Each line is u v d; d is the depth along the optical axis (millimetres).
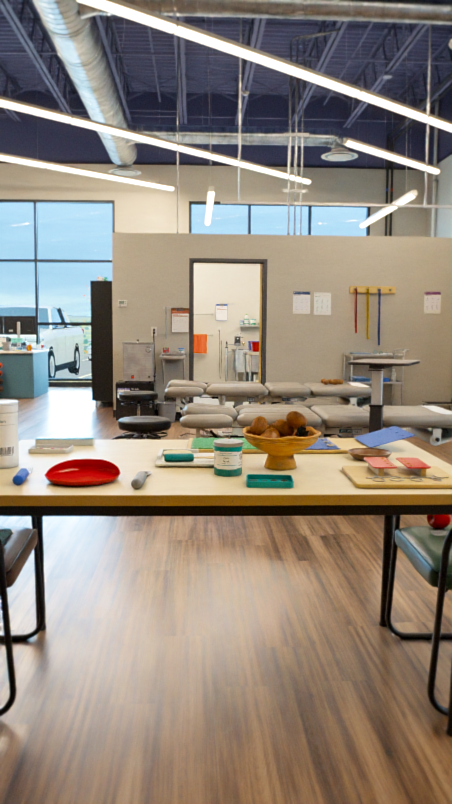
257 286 13450
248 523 4212
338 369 9115
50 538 3878
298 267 8941
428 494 1856
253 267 13405
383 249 8958
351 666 2429
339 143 10787
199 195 13206
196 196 13206
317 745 1961
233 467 2050
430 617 2846
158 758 1896
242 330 13536
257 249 8893
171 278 8892
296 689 2271
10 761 1871
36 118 12919
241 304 13477
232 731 2029
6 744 1948
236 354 13119
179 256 8864
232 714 2120
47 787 1766
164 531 4033
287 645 2590
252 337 13560
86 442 2567
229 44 6157
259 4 6219
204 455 2313
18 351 11236
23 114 12626
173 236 8832
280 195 13267
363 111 13146
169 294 8914
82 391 12641
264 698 2214
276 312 8996
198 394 6488
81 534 3959
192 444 2507
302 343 9056
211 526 4143
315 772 1838
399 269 8996
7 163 12992
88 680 2317
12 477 2017
